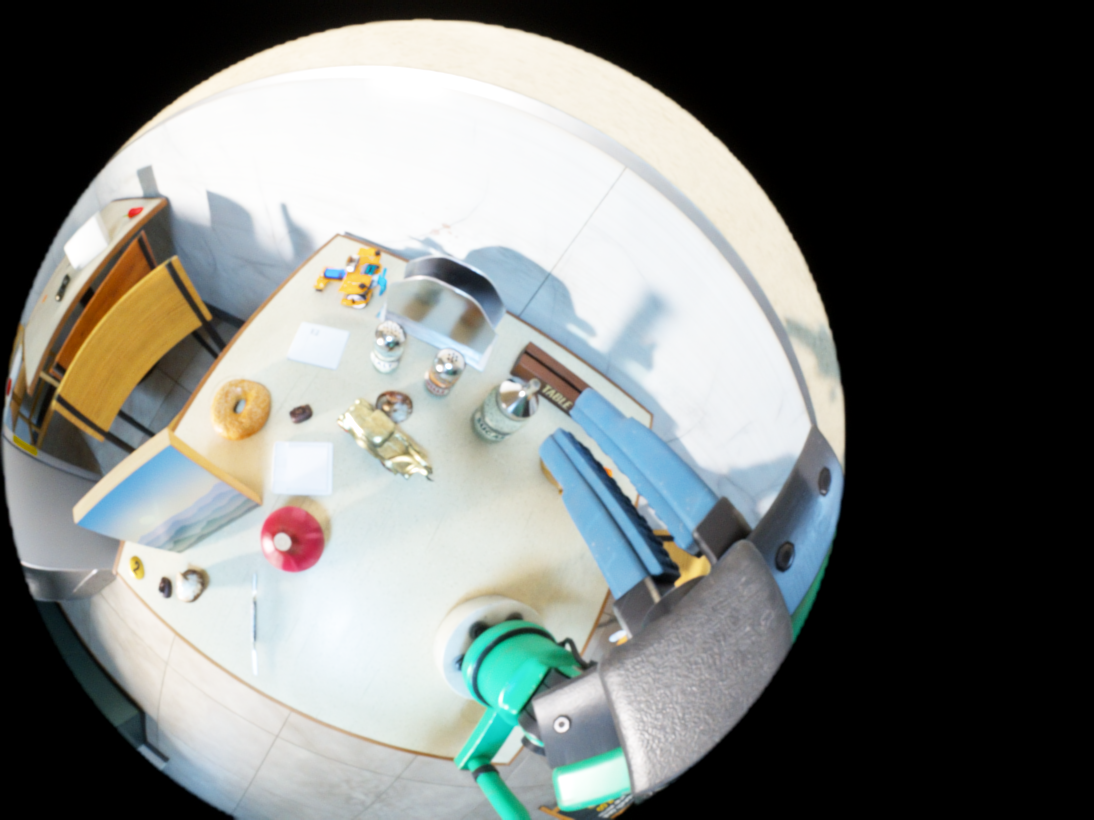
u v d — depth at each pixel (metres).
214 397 0.364
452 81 0.177
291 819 0.499
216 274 0.847
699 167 0.124
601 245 0.326
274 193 0.456
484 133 0.250
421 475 0.413
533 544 0.415
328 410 0.412
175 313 0.471
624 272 0.340
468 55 0.127
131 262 0.400
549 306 0.476
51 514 0.426
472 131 0.253
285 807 0.557
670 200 0.198
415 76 0.178
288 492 0.371
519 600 0.390
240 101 0.208
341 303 0.434
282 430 0.394
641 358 0.453
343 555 0.369
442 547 0.393
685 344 0.368
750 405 0.345
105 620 0.696
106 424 0.433
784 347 0.204
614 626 1.146
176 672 0.751
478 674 0.261
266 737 0.755
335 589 0.355
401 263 0.502
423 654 0.350
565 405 0.459
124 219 0.438
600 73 0.076
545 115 0.186
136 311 0.385
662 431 0.568
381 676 0.332
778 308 0.177
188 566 0.320
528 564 0.406
